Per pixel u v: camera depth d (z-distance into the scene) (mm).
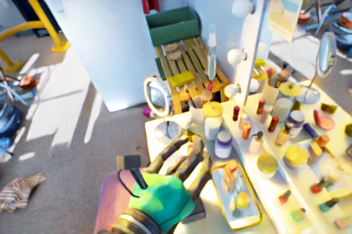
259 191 604
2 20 3334
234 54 605
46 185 1572
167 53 1130
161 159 330
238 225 572
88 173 1599
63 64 2715
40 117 2085
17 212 1457
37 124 2023
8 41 3395
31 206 1475
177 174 265
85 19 1340
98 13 1334
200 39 1188
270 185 588
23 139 1913
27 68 2752
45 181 1595
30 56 2965
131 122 1899
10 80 2605
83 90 2298
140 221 225
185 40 1200
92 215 1384
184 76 942
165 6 1412
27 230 1368
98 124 1929
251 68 624
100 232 222
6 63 2716
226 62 954
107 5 1313
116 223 227
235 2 502
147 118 1909
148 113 1873
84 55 1517
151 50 1632
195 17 1163
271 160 585
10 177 1656
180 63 1054
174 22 1316
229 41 856
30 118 2092
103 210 949
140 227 221
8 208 1426
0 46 3303
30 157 1765
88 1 1269
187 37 1197
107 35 1454
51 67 2699
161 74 1158
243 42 620
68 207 1439
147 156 1639
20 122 2048
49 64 2756
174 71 1015
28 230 1367
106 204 968
